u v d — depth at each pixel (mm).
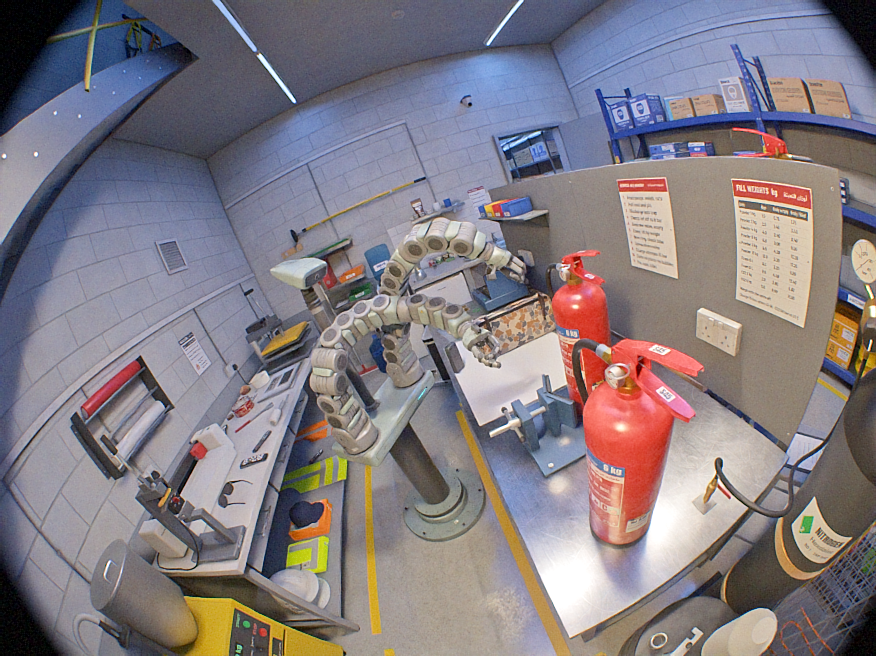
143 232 1393
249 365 2460
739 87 880
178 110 1320
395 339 1327
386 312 1070
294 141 2675
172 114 1306
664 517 527
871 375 126
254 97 1900
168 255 1665
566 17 1952
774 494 824
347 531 1746
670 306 814
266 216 2925
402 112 2816
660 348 299
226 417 1867
